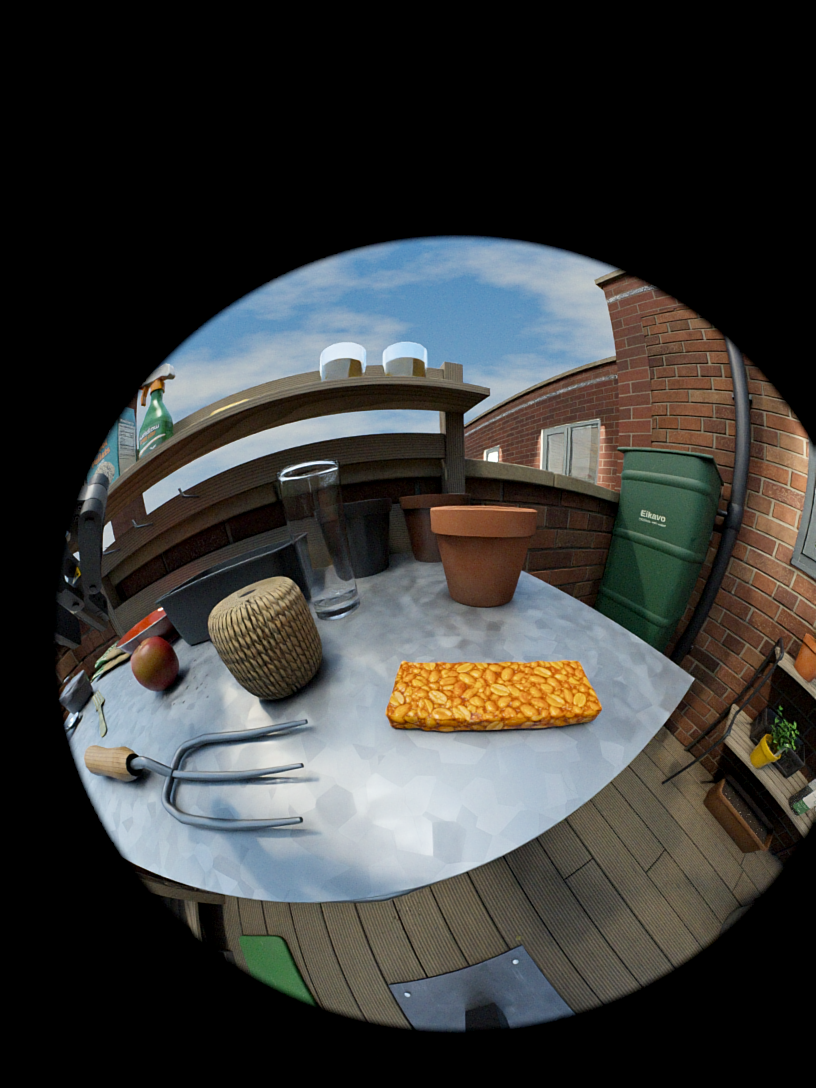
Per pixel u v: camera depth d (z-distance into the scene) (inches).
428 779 3.47
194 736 3.15
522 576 12.22
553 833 22.88
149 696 3.56
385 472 14.83
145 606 7.75
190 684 4.70
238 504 10.63
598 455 58.07
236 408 4.18
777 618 11.04
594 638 6.99
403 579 12.09
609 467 56.00
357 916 11.88
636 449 17.68
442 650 6.66
